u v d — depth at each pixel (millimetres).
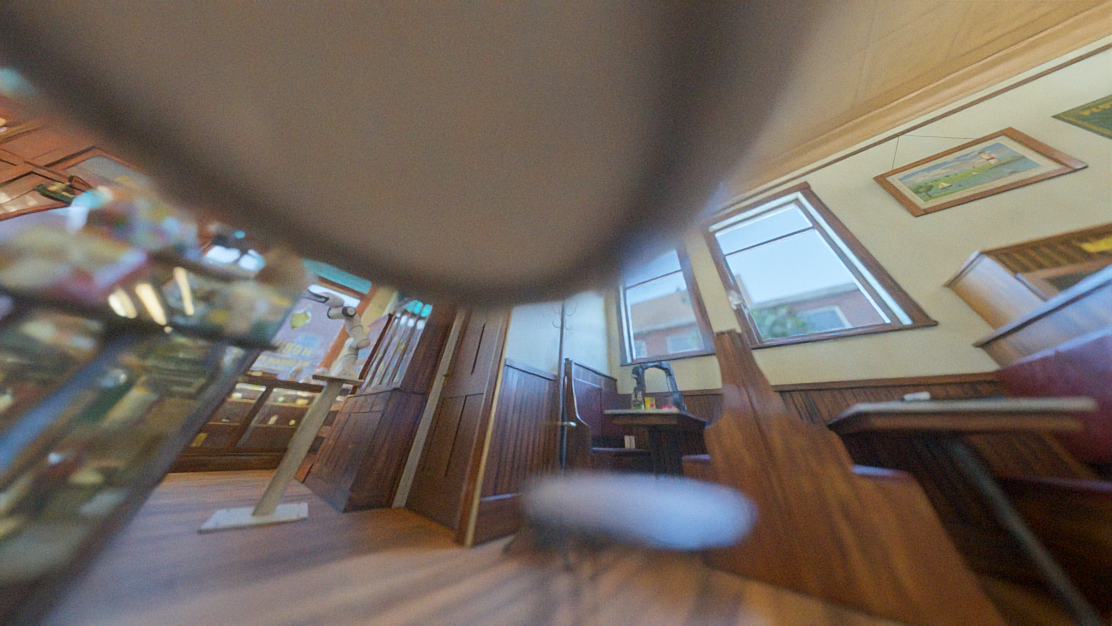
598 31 125
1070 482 1049
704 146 171
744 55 130
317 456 2517
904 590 889
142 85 155
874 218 2308
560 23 123
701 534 258
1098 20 1959
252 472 2818
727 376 1525
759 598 977
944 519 1445
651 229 214
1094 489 895
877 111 2579
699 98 132
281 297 879
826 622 860
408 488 1923
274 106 162
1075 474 1289
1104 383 1073
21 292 545
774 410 1322
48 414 563
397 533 1394
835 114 2630
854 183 2544
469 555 1190
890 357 1857
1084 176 1704
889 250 2140
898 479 1020
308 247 269
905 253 2070
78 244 619
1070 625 919
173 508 1581
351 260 299
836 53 128
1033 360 1301
